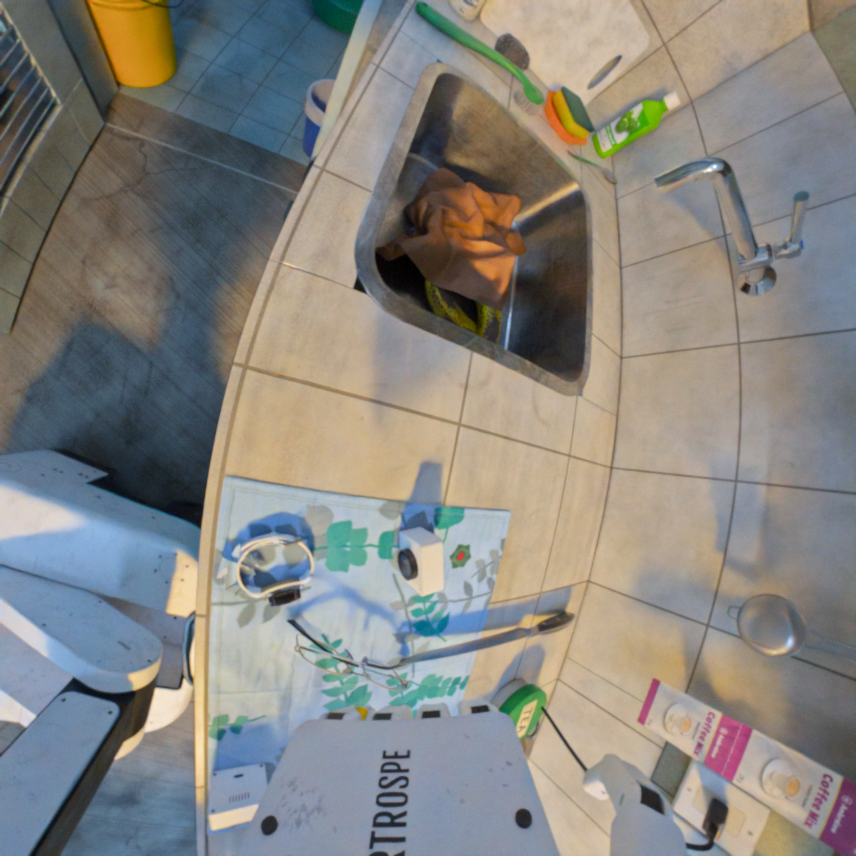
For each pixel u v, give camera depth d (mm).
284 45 813
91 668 275
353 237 246
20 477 358
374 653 261
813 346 243
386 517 268
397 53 257
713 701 247
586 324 430
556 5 294
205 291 796
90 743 210
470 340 311
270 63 798
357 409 254
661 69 349
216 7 658
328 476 242
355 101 236
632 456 447
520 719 329
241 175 811
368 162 248
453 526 305
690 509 350
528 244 562
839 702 155
